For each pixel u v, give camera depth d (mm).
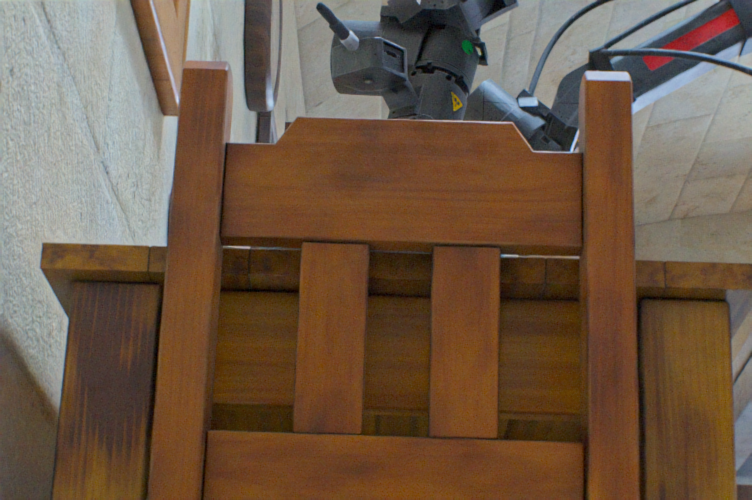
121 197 1752
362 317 1210
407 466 1170
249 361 1270
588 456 1158
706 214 7240
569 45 5364
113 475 1230
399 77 1340
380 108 5153
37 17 1334
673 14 5391
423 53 1404
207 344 1186
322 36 4509
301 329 1208
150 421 1246
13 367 1291
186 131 1239
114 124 1697
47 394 1414
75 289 1277
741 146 6580
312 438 1177
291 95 4280
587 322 1189
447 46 1405
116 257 1264
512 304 1283
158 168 2010
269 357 1271
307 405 1189
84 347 1262
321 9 1302
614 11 5255
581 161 1245
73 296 1276
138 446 1237
